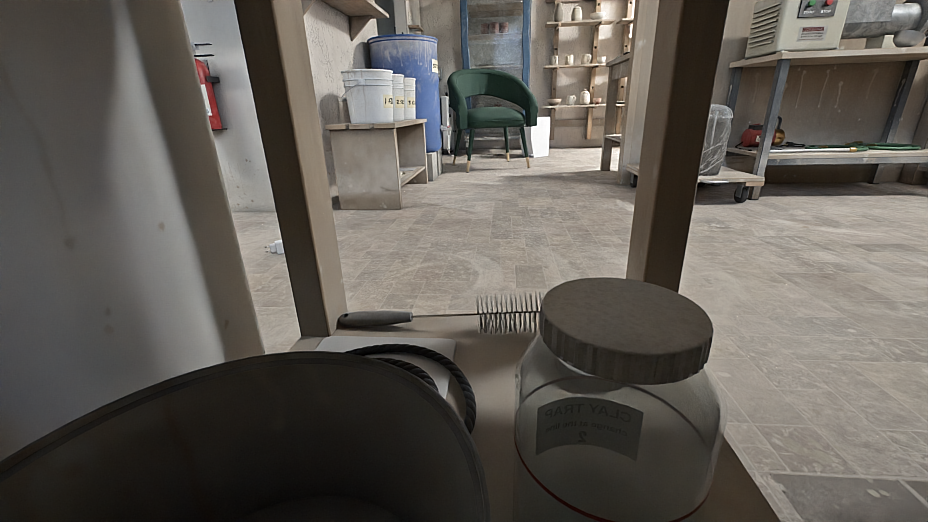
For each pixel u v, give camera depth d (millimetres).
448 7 4361
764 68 2167
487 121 3011
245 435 293
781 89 1810
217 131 1934
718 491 317
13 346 306
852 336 832
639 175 499
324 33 2065
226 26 1764
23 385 313
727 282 1097
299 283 527
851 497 498
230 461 291
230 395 282
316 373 290
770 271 1158
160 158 437
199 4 1743
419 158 2655
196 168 488
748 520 294
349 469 309
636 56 2202
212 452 284
